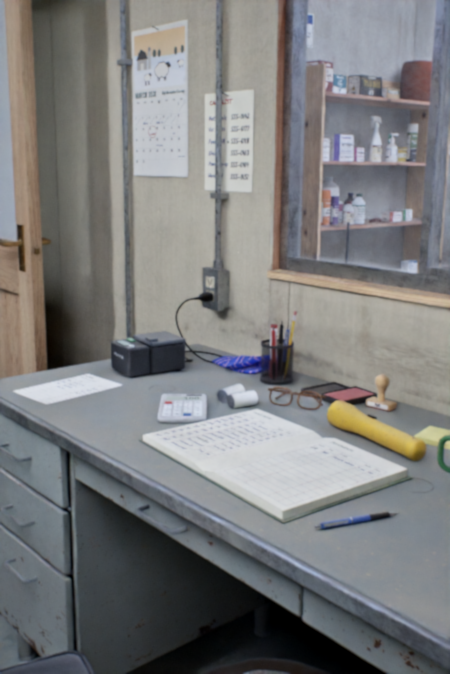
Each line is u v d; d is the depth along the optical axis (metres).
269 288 2.018
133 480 1.320
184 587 1.817
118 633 1.708
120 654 1.723
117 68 2.417
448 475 1.313
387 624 0.915
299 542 1.074
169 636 1.813
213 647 2.051
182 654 2.021
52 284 2.948
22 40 2.255
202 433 1.463
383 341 1.751
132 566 1.701
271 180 1.958
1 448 1.706
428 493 1.240
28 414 1.626
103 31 2.449
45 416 1.599
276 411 1.647
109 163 2.526
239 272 2.101
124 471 1.341
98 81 2.511
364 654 0.993
